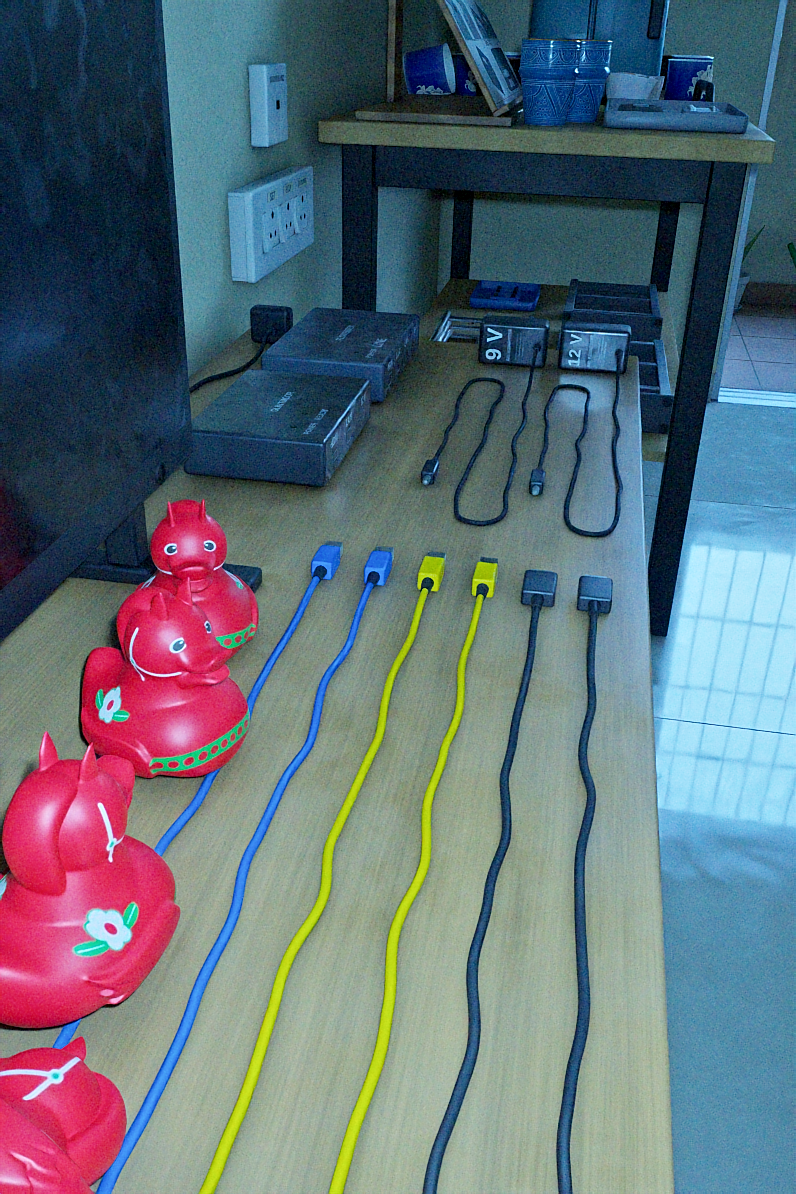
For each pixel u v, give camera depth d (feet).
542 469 2.784
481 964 1.344
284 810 1.596
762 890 4.012
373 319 3.695
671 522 5.357
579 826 1.581
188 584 1.572
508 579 2.280
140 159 1.971
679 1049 3.376
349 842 1.537
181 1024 1.236
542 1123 1.151
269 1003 1.267
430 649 2.017
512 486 2.741
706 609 5.950
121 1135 1.060
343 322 3.647
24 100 1.562
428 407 3.286
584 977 1.312
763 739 4.869
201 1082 1.185
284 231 4.245
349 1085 1.186
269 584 2.231
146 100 1.968
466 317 7.184
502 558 2.369
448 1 4.572
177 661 1.549
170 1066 1.187
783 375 10.064
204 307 3.760
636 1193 1.085
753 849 4.212
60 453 1.792
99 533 1.978
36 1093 1.021
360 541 2.427
